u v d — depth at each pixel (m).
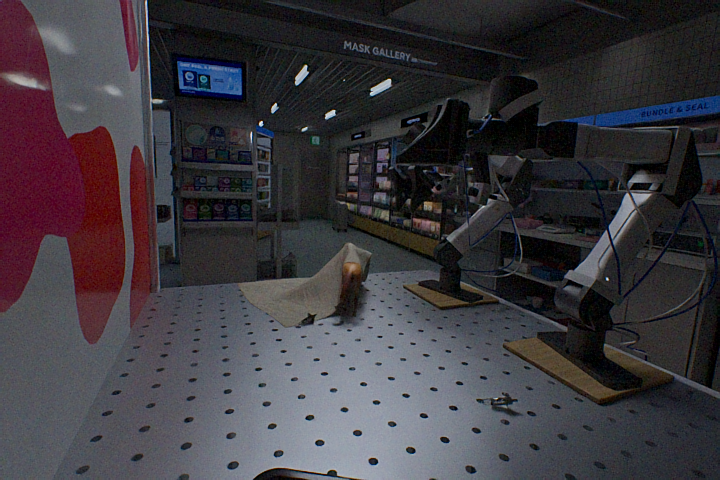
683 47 2.556
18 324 0.324
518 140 0.573
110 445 0.433
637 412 0.543
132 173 0.797
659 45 2.694
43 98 0.382
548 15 3.450
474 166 0.603
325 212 11.071
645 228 0.635
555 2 3.204
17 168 0.328
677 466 0.439
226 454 0.427
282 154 10.314
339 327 0.808
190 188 3.147
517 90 0.560
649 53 2.757
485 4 3.292
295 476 0.349
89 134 0.523
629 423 0.516
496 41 4.123
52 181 0.399
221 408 0.511
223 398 0.534
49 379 0.381
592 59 3.177
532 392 0.584
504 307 0.988
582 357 0.656
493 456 0.442
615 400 0.571
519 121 0.594
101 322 0.558
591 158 0.596
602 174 3.090
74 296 0.454
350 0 3.517
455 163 0.574
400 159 0.566
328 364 0.644
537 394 0.579
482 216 1.016
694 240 2.095
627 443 0.475
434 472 0.414
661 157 0.608
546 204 3.626
